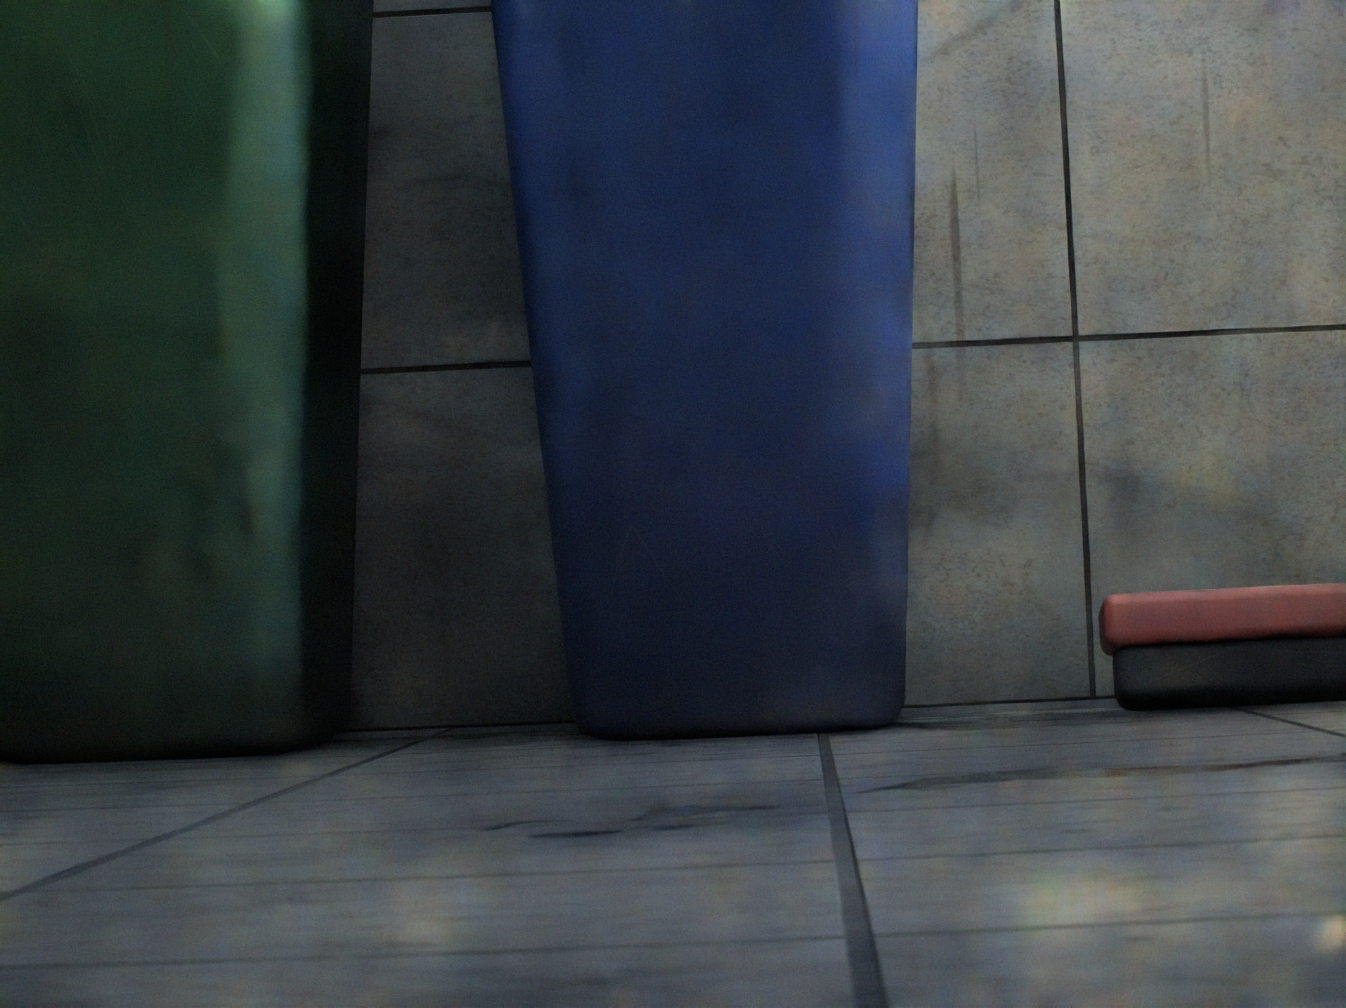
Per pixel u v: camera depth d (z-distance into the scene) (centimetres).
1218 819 96.9
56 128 171.6
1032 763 133.0
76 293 171.8
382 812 119.5
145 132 171.5
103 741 172.6
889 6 171.4
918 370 204.0
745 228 170.9
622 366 171.2
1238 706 181.0
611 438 171.4
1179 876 78.8
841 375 171.1
